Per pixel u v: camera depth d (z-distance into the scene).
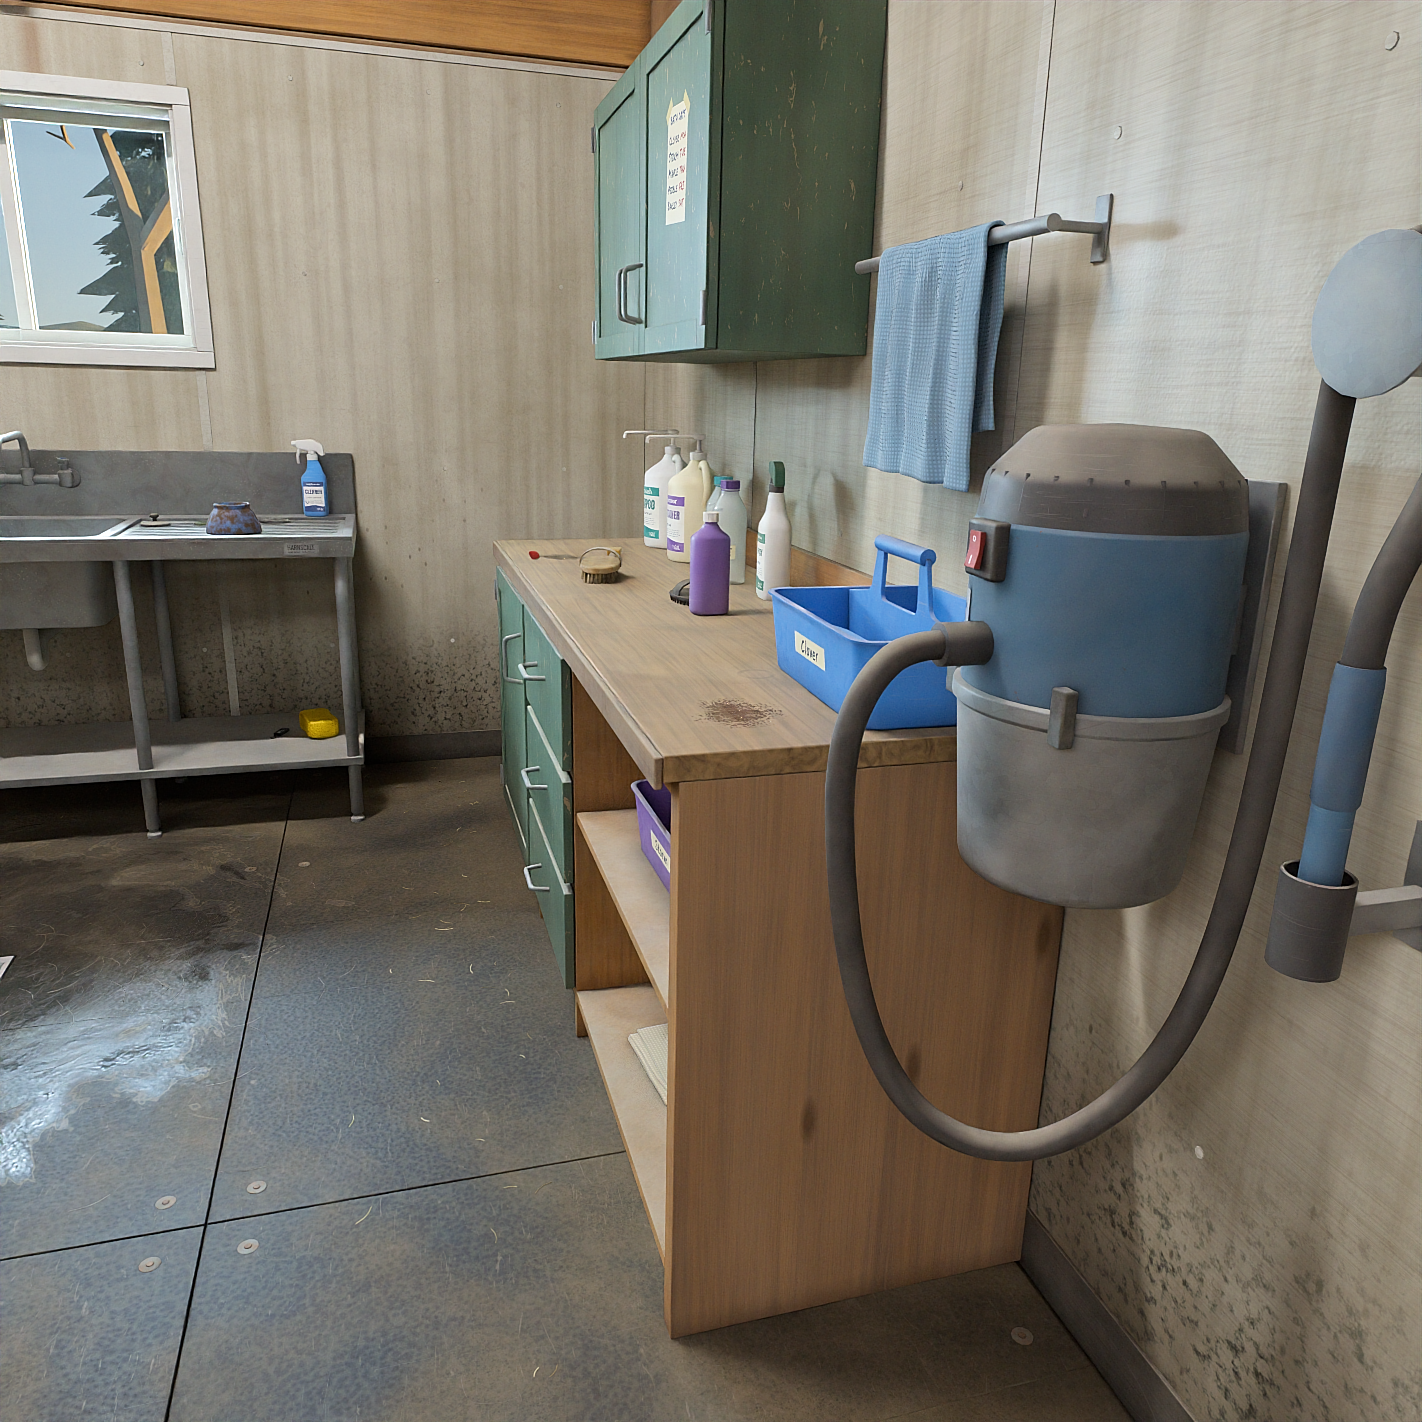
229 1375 1.513
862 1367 1.552
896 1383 1.529
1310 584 1.033
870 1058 1.252
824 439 2.345
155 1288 1.653
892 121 1.963
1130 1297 1.492
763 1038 1.491
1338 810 0.938
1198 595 1.074
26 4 3.099
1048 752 1.129
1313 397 1.116
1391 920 0.999
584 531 3.955
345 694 3.309
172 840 3.253
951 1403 1.500
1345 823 0.941
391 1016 2.381
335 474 3.641
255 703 3.788
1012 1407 1.497
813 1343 1.589
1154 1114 1.421
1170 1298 1.411
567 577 2.571
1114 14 1.374
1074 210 1.474
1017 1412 1.490
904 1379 1.535
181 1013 2.370
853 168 2.013
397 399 3.654
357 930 2.750
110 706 3.656
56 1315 1.601
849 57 1.958
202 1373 1.514
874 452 1.874
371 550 3.761
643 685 1.649
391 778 3.813
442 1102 2.100
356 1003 2.427
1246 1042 1.257
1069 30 1.462
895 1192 1.636
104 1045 2.249
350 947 2.666
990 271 1.565
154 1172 1.894
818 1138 1.566
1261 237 1.168
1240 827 1.105
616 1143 1.999
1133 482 1.046
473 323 3.658
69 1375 1.506
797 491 2.515
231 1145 1.966
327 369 3.568
